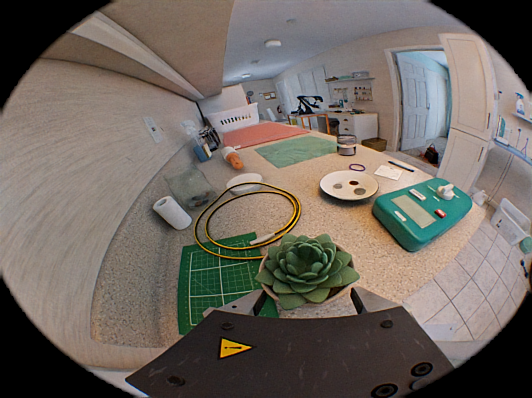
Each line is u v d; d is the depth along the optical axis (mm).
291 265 94
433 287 507
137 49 106
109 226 159
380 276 138
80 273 72
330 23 687
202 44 219
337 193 277
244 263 197
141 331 75
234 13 446
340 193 276
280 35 1118
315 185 326
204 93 1084
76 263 75
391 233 181
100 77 121
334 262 103
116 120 216
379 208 198
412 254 145
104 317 51
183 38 155
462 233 128
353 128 2108
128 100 255
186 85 560
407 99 1450
